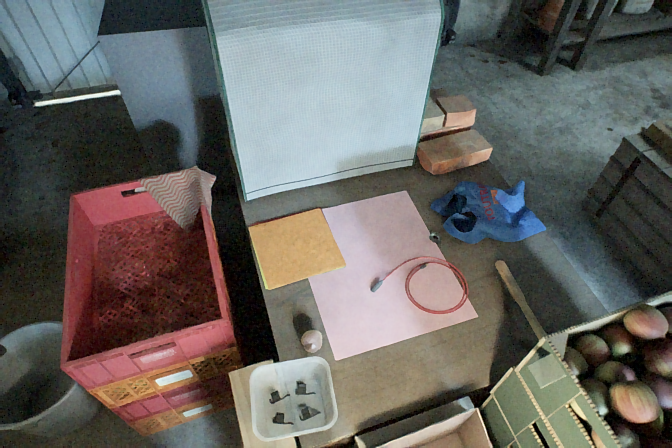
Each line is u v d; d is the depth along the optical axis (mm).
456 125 1642
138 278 1365
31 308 1794
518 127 2672
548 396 819
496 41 3352
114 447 1475
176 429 1518
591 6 3024
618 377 766
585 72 3109
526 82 2998
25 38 2428
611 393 732
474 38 3323
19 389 1497
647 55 3293
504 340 1163
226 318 1123
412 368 1107
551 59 2962
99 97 2735
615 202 2066
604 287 1949
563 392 773
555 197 2300
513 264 1322
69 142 2456
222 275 1450
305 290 1242
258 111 1216
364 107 1316
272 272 1270
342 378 1085
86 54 2512
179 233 1484
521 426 930
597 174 2425
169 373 1235
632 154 1918
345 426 1013
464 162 1567
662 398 753
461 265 1314
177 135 1928
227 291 1517
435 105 1614
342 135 1386
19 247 1987
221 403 1536
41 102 2684
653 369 778
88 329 1220
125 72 1660
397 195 1489
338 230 1384
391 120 1392
